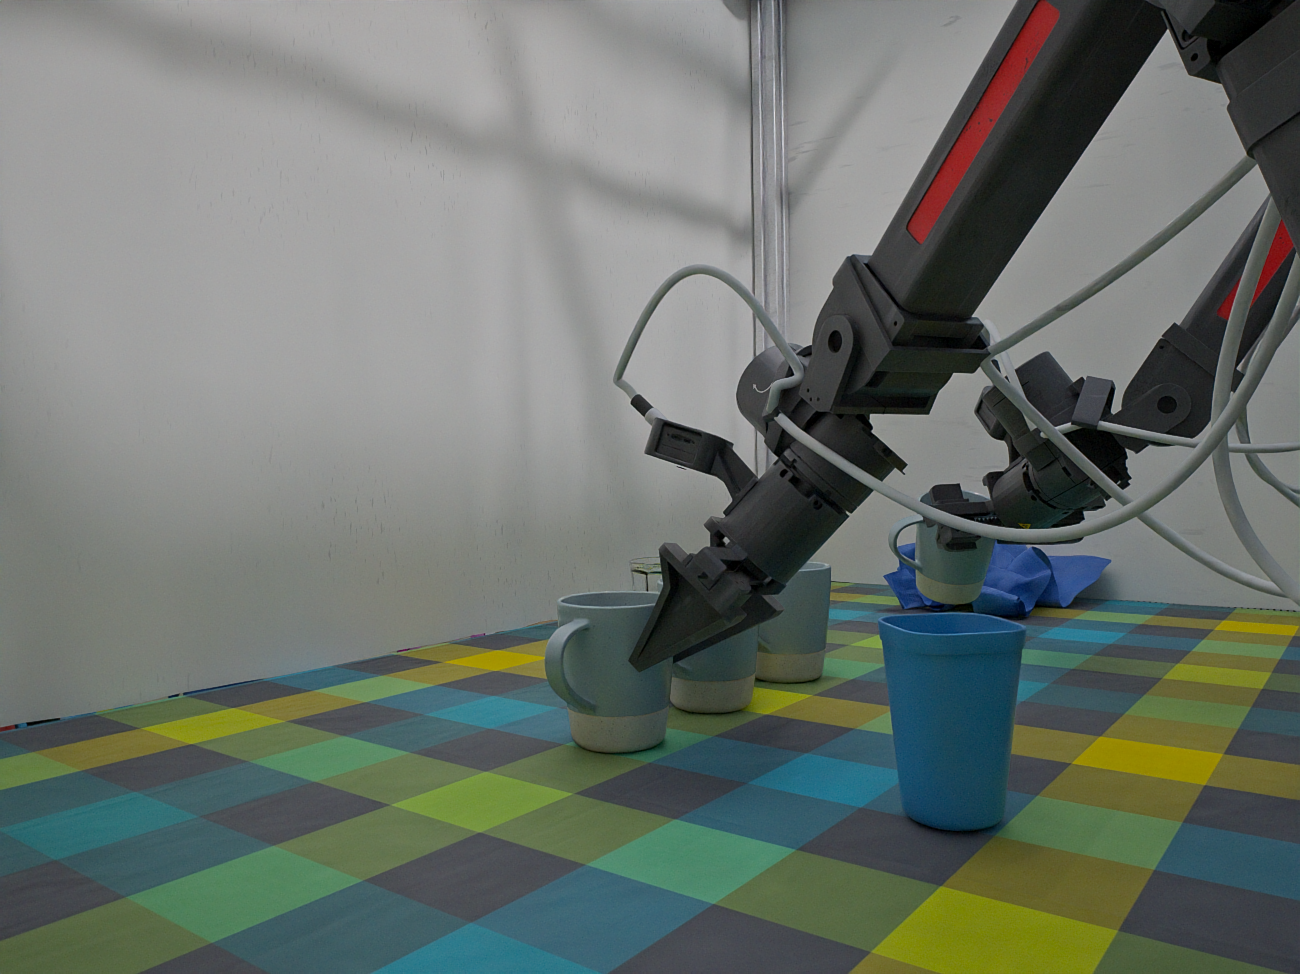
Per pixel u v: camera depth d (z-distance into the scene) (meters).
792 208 1.541
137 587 0.787
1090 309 1.280
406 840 0.487
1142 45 0.441
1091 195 1.277
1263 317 0.699
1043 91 0.445
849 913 0.400
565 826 0.502
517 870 0.449
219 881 0.442
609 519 1.265
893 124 1.441
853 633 1.051
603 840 0.483
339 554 0.933
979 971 0.354
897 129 1.437
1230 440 1.190
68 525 0.747
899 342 0.530
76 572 0.750
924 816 0.488
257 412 0.869
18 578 0.727
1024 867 0.443
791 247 1.544
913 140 1.423
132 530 0.783
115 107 0.775
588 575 1.224
